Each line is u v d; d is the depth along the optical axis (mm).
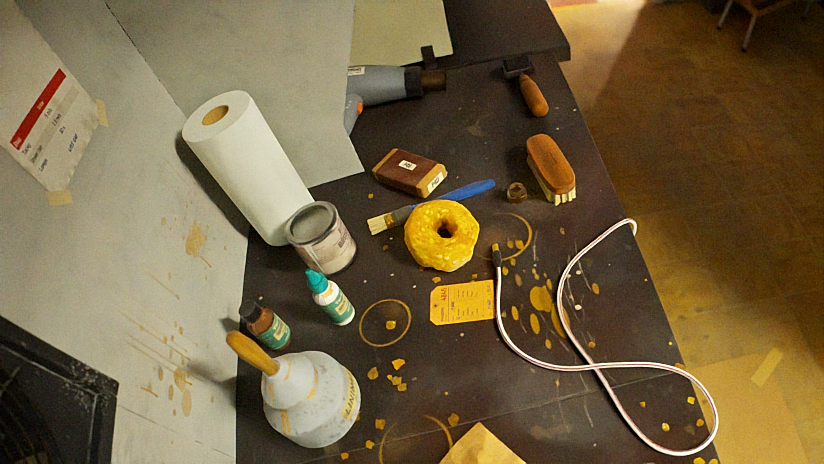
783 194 1896
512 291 650
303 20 485
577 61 2244
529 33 899
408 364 611
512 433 578
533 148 702
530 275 660
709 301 1693
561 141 761
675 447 571
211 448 515
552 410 588
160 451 423
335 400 536
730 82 2192
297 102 587
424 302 645
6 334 246
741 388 1566
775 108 2120
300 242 590
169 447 439
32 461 273
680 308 1681
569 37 2340
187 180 536
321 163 699
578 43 2315
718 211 1850
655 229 1810
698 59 2267
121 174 405
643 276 659
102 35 360
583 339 623
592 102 2107
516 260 669
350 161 715
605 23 2403
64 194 321
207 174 588
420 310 641
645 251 1772
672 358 613
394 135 777
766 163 1964
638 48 2298
